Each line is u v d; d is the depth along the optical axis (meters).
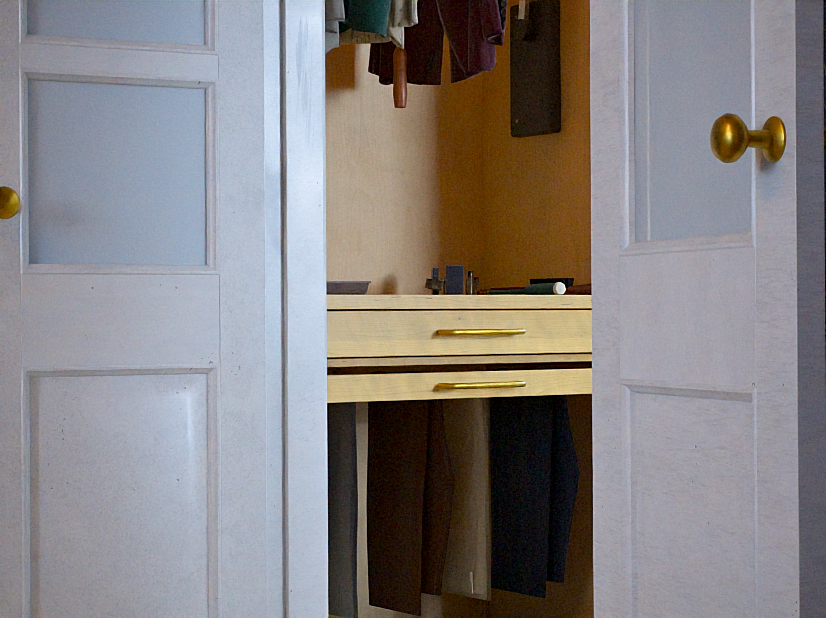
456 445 4.133
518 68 4.454
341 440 3.897
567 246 4.365
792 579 2.016
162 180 3.279
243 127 3.333
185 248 3.298
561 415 4.220
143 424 3.252
